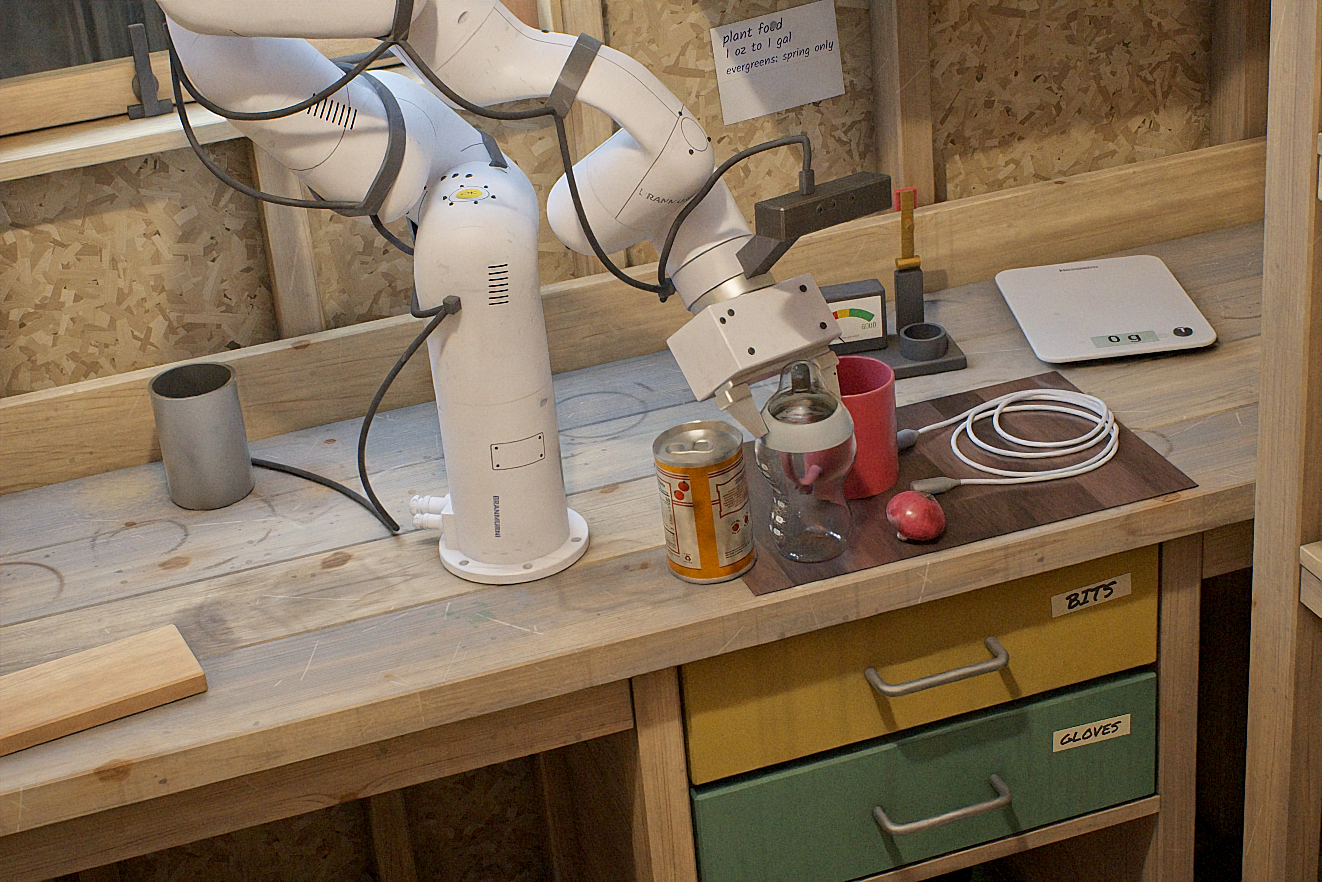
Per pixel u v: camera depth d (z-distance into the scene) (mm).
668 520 1832
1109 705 2004
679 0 2207
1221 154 2374
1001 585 1912
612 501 1982
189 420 1994
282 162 1744
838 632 1878
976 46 2328
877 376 1963
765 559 1866
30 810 1674
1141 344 2129
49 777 1674
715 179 1743
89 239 2117
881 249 2291
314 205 1733
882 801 1965
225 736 1703
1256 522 1848
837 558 1857
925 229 2298
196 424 1996
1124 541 1898
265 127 1715
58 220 2100
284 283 2126
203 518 2021
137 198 2116
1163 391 2079
